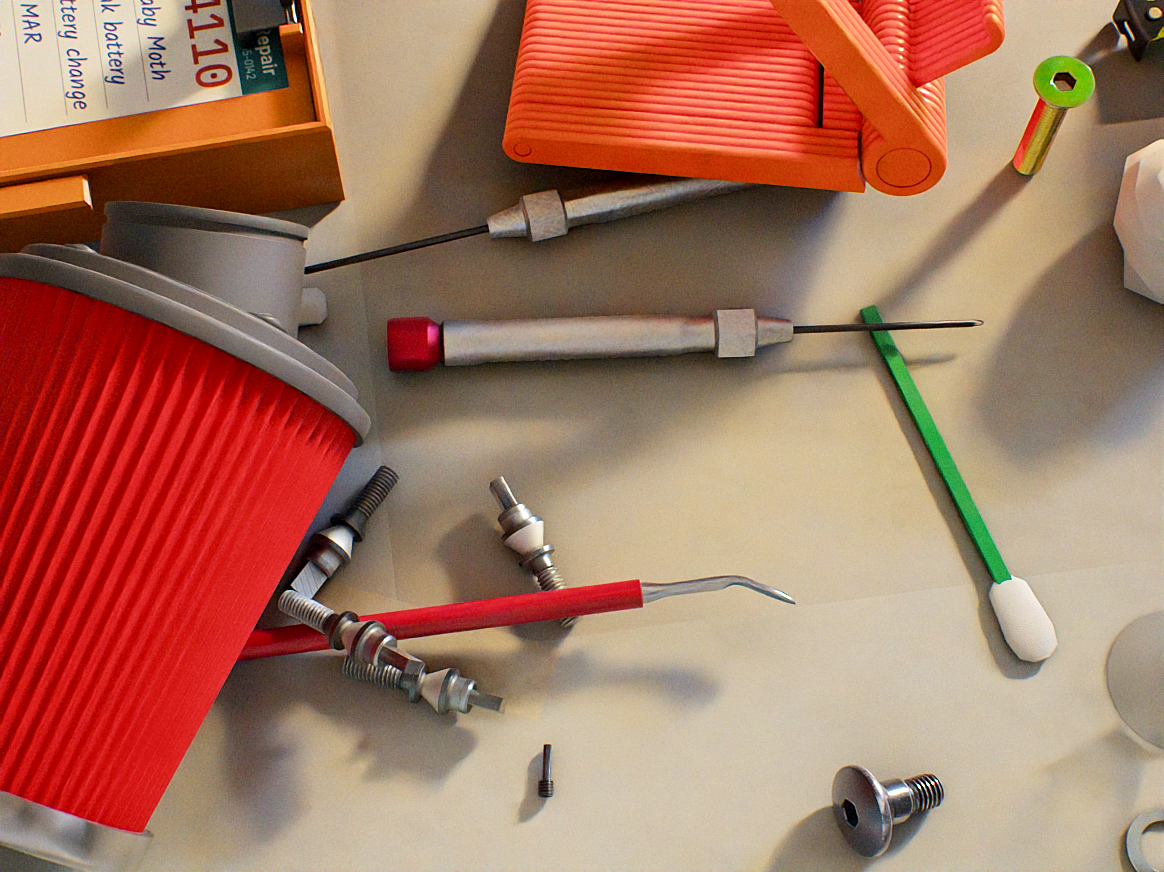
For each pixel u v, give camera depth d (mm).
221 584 388
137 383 374
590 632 449
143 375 375
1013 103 508
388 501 461
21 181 455
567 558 456
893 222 494
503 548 457
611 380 475
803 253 490
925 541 459
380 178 496
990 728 442
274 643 438
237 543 386
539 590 453
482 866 427
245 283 401
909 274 488
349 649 427
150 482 373
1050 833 432
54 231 479
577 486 463
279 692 442
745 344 469
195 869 426
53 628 370
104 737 375
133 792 384
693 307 483
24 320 381
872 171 467
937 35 463
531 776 435
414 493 462
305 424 393
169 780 401
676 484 464
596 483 464
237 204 484
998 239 492
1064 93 463
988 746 440
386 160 499
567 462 466
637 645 448
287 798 433
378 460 465
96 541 371
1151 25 507
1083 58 514
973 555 458
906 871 428
